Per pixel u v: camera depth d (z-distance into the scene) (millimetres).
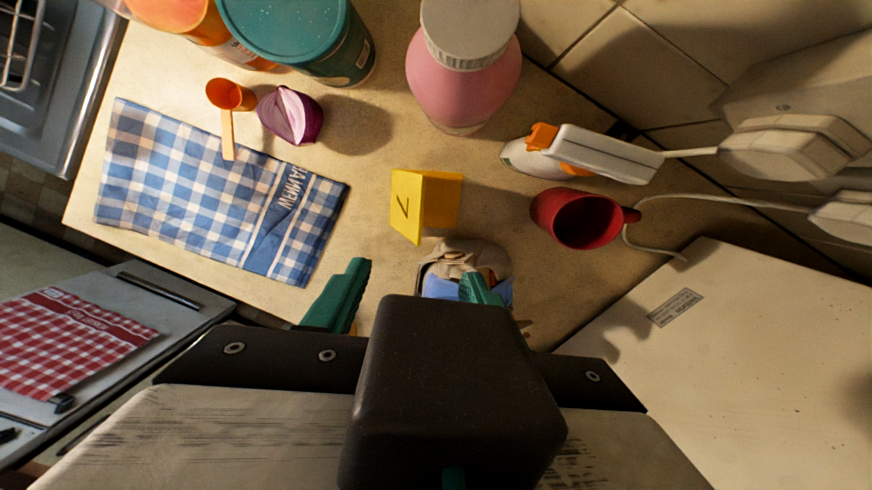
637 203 392
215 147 390
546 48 306
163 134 386
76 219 441
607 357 394
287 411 53
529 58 362
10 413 789
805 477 204
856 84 125
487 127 376
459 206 416
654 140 373
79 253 1444
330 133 385
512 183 402
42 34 358
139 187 413
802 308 265
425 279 374
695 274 371
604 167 179
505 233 429
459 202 414
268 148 394
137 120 377
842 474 193
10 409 794
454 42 129
